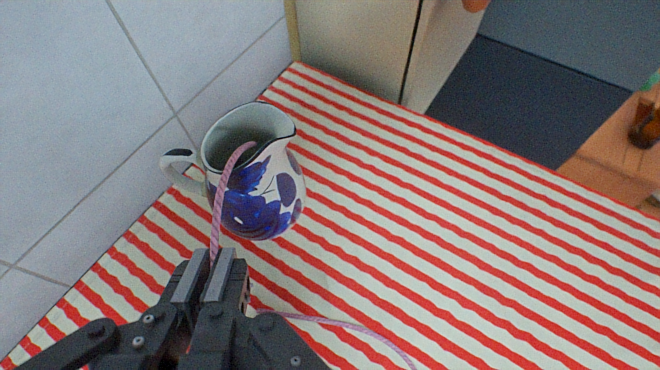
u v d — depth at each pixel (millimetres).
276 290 269
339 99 363
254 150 272
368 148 332
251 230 237
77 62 198
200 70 281
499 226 290
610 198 301
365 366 242
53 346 107
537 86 644
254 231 239
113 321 117
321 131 344
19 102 182
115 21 205
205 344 109
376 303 263
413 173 318
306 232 292
